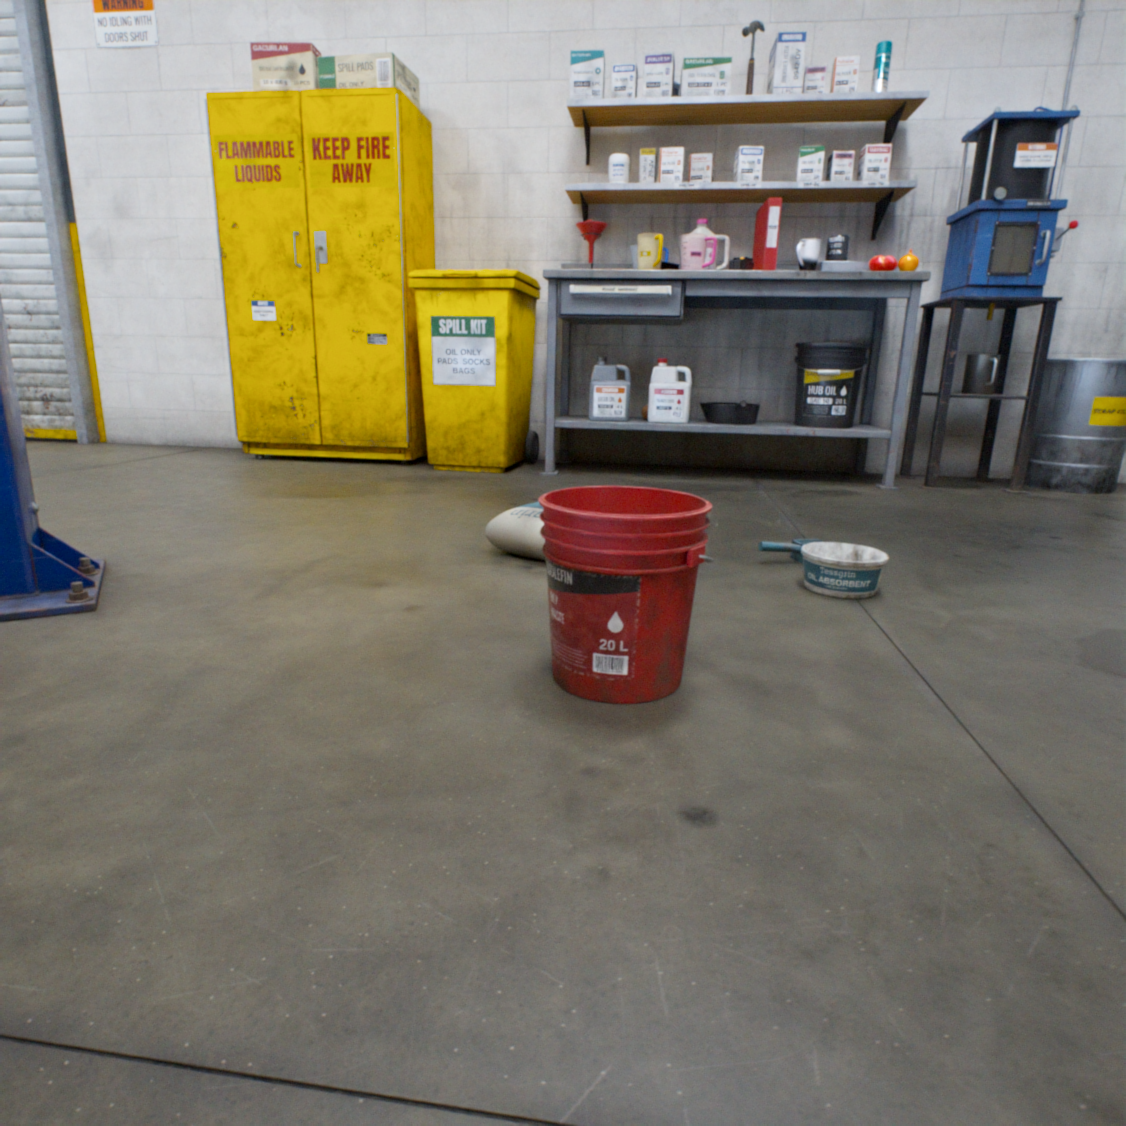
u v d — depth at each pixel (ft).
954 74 10.523
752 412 10.908
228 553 6.047
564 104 11.323
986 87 10.510
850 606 5.037
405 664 3.881
